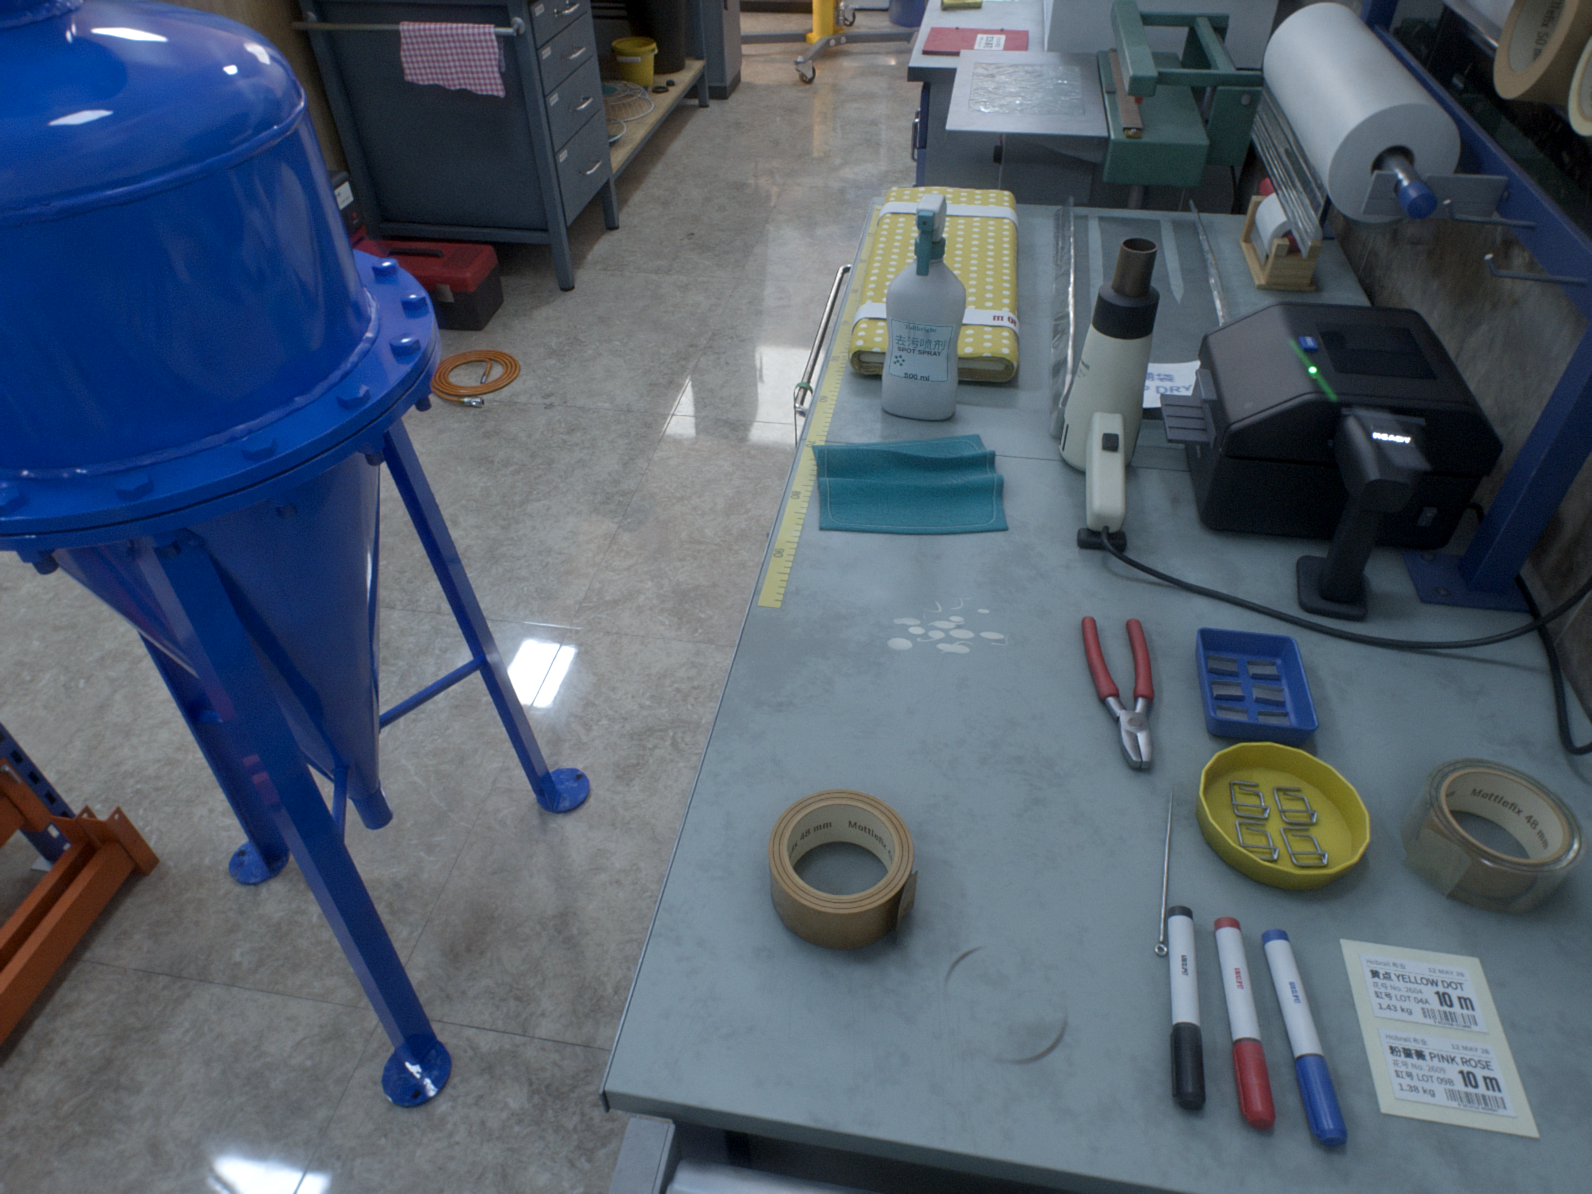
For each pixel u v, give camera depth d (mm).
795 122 4335
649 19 4063
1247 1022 660
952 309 1126
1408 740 852
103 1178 1310
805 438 1201
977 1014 684
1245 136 1657
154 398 810
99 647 2034
